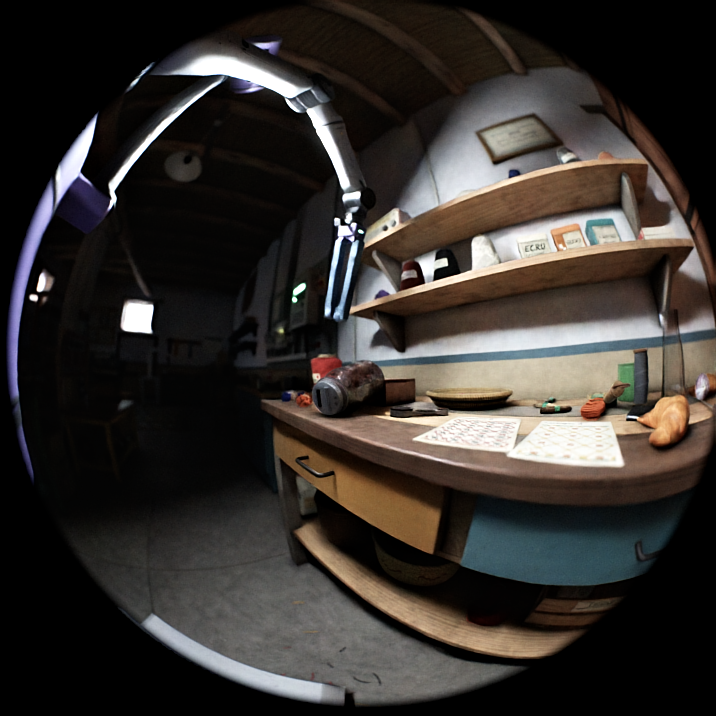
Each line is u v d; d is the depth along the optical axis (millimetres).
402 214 892
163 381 3492
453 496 248
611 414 245
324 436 414
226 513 916
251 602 346
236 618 234
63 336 445
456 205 631
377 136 1340
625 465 88
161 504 732
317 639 235
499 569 151
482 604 229
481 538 186
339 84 766
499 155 648
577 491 112
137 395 3229
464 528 224
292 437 568
